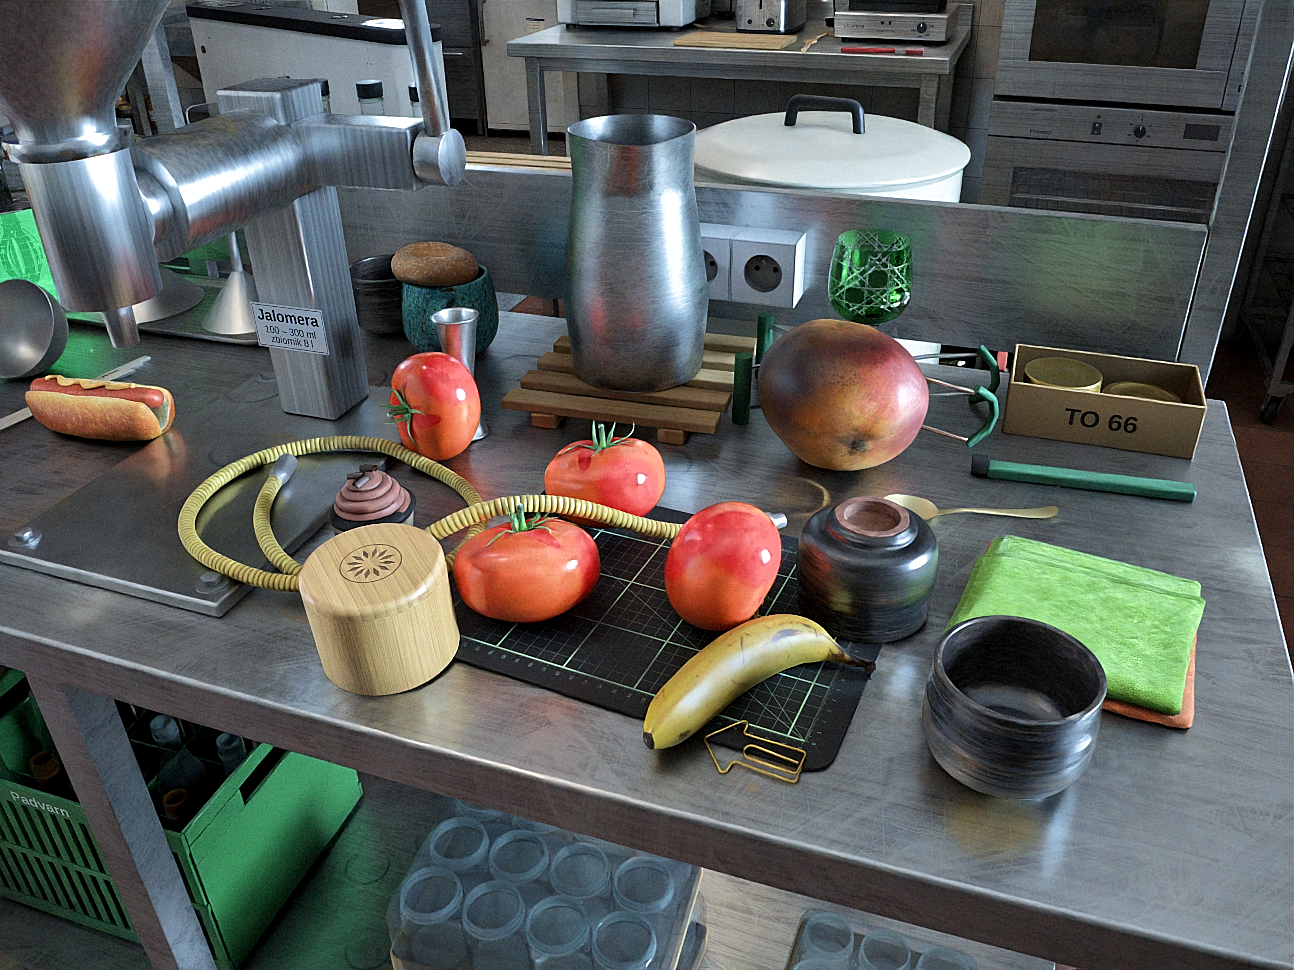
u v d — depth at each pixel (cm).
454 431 86.2
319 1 375.2
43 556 76.9
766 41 274.7
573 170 89.9
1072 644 57.6
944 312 103.6
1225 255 92.3
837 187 123.7
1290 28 82.3
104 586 75.0
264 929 126.8
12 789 116.0
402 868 136.0
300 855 132.5
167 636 70.5
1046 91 254.5
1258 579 73.8
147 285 70.9
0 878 129.0
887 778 58.6
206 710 67.4
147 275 70.8
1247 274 316.0
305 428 93.9
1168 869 52.7
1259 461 262.1
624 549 78.1
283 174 81.0
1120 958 50.8
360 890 133.1
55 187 65.1
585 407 93.8
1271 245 309.7
